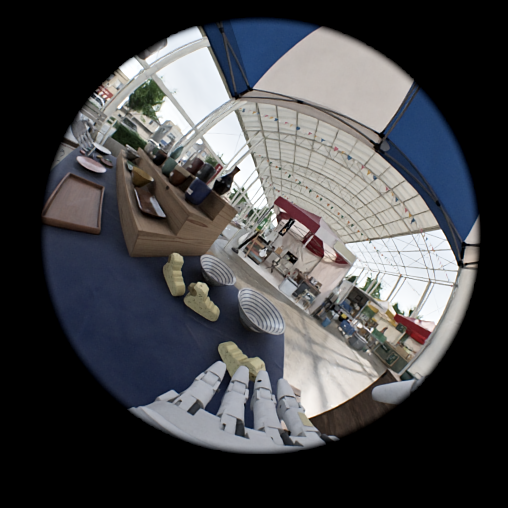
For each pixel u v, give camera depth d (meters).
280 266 6.123
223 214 0.428
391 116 0.326
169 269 0.238
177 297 0.225
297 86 0.594
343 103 0.513
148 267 0.219
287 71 0.494
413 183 0.423
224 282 0.395
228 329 0.248
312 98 0.632
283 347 0.292
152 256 0.253
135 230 0.191
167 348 0.112
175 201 0.311
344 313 4.189
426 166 0.328
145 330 0.109
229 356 0.155
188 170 0.498
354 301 4.882
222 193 0.471
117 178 0.295
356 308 4.169
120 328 0.076
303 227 5.645
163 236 0.253
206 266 0.401
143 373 0.052
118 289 0.117
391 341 3.236
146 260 0.228
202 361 0.131
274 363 0.212
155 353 0.090
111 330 0.062
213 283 0.331
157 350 0.097
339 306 2.949
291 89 0.648
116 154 1.500
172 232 0.292
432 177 0.323
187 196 0.330
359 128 0.550
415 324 1.743
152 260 0.247
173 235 0.285
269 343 0.281
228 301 0.357
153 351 0.090
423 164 0.344
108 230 0.166
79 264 0.065
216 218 0.409
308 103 0.616
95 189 0.163
